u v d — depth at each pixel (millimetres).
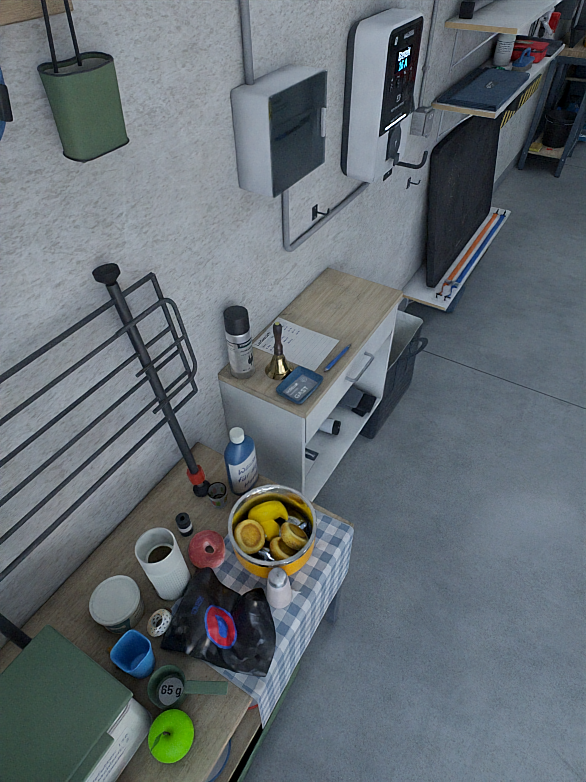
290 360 1376
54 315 831
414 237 2475
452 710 1499
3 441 839
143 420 1148
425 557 1833
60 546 1067
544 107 4353
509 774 1392
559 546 1856
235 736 1280
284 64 1098
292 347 1413
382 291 1598
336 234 1669
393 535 1896
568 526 1912
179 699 914
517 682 1548
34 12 620
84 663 813
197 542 1147
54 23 659
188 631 975
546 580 1768
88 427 913
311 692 1537
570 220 3571
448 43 1882
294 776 1395
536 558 1825
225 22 909
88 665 811
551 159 4323
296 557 1044
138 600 1013
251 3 946
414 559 1828
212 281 1173
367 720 1484
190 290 1115
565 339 2671
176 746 842
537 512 1955
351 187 1631
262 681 971
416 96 1810
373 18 1261
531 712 1493
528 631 1651
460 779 1386
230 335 1224
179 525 1149
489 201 3158
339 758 1422
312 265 1602
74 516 1069
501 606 1708
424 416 2308
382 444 2198
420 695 1527
